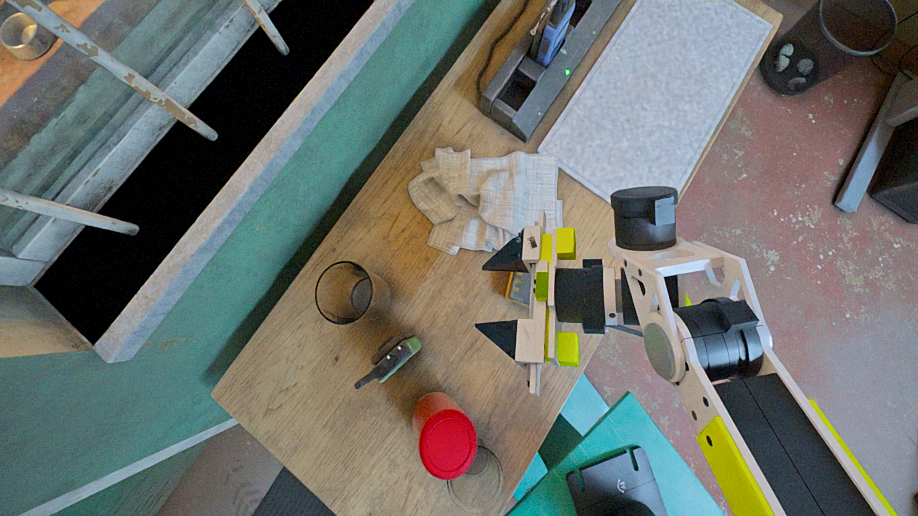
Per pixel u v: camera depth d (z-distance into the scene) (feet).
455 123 2.219
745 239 4.670
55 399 1.278
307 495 4.118
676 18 2.336
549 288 1.360
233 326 2.036
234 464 4.197
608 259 2.060
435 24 2.107
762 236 4.677
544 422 1.900
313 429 1.898
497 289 2.030
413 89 2.323
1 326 1.127
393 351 1.589
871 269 4.593
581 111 2.214
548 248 1.502
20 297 1.273
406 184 2.147
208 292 1.680
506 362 1.957
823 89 5.064
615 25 2.344
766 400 0.875
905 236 4.670
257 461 4.202
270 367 1.957
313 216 2.124
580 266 2.053
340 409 1.916
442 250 2.066
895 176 4.569
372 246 2.078
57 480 1.511
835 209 4.740
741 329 0.955
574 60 2.199
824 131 4.946
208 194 1.398
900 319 4.476
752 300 0.989
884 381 4.342
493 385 1.935
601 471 1.866
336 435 1.892
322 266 2.058
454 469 1.426
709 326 0.969
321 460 1.870
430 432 1.436
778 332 4.452
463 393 1.928
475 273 2.047
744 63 2.274
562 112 2.231
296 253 2.195
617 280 1.343
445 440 1.442
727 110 2.229
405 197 2.132
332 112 1.731
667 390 4.332
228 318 1.947
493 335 1.444
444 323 1.997
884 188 4.609
